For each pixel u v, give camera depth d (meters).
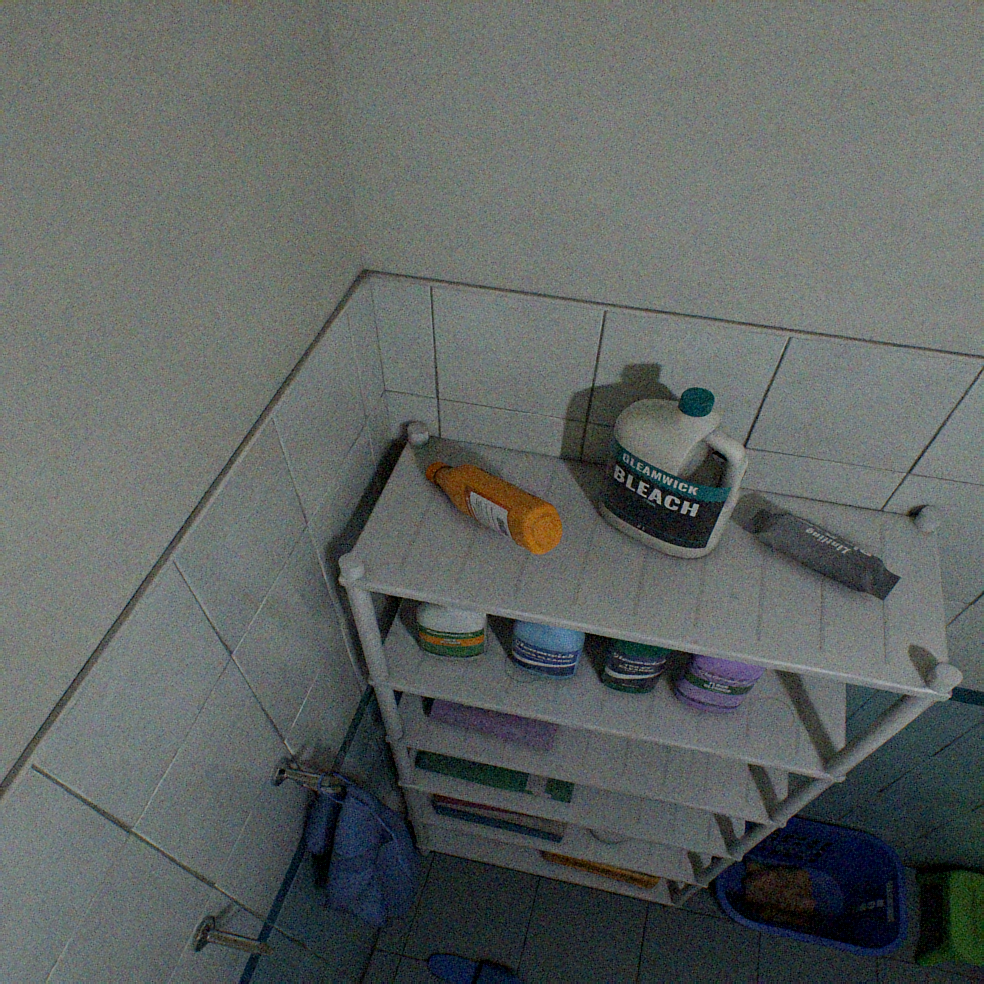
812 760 1.259
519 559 1.082
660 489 0.993
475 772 1.826
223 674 0.872
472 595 1.042
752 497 1.163
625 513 1.074
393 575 1.061
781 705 1.320
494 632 1.402
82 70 0.489
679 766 1.553
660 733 1.284
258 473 0.837
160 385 0.645
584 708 1.310
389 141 0.855
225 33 0.617
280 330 0.826
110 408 0.591
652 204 0.849
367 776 1.673
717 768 1.551
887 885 2.418
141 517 0.664
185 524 0.730
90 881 0.707
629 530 1.095
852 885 2.359
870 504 1.149
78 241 0.520
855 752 1.160
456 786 1.826
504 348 1.054
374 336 1.077
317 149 0.809
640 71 0.742
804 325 0.932
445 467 1.143
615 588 1.053
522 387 1.107
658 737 1.280
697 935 2.320
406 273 0.997
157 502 0.681
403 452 1.210
